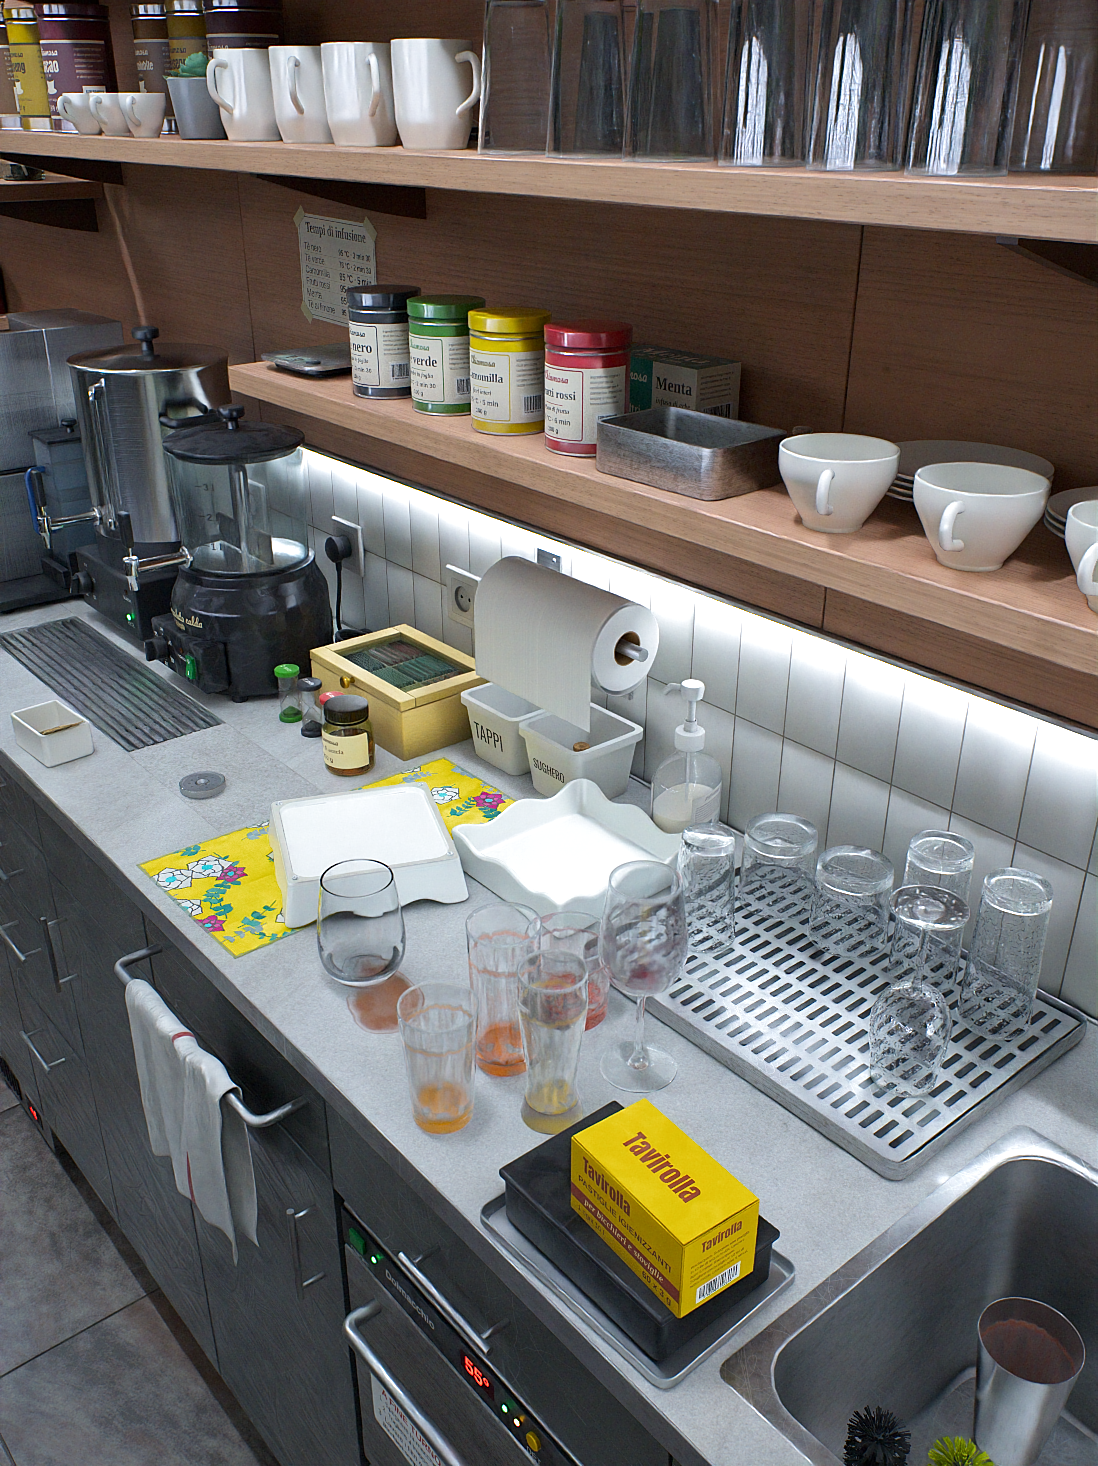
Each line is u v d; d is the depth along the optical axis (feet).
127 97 5.389
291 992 4.225
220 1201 4.680
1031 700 3.898
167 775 5.581
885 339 3.929
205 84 5.157
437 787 5.483
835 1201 3.428
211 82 4.931
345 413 4.780
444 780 5.539
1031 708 3.890
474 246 5.313
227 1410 6.474
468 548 6.067
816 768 4.713
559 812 5.125
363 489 6.613
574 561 5.452
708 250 4.363
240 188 6.632
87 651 6.888
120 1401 6.517
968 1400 3.811
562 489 3.934
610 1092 3.803
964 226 2.677
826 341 4.098
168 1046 4.552
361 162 4.249
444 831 4.792
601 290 4.814
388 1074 3.871
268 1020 4.099
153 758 5.724
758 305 4.266
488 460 4.182
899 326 3.878
